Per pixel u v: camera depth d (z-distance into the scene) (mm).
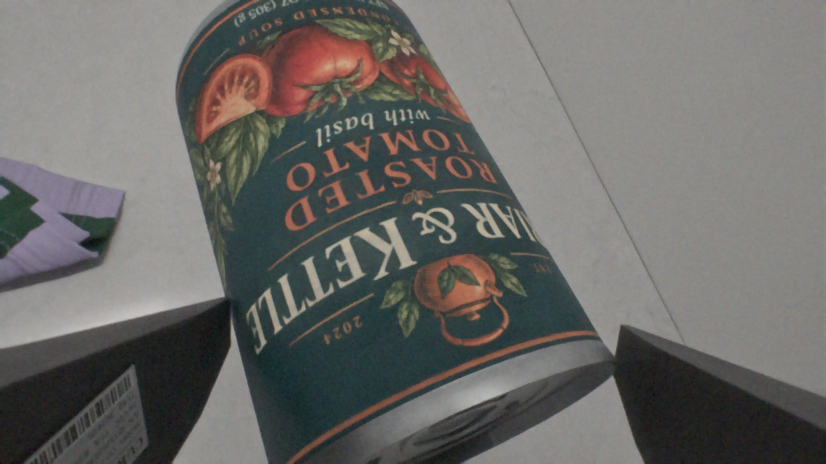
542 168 404
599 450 338
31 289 247
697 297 381
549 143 416
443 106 112
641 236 406
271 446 90
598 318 375
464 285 85
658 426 87
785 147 310
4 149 263
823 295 314
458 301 83
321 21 114
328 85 104
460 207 94
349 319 83
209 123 113
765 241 333
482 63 417
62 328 246
